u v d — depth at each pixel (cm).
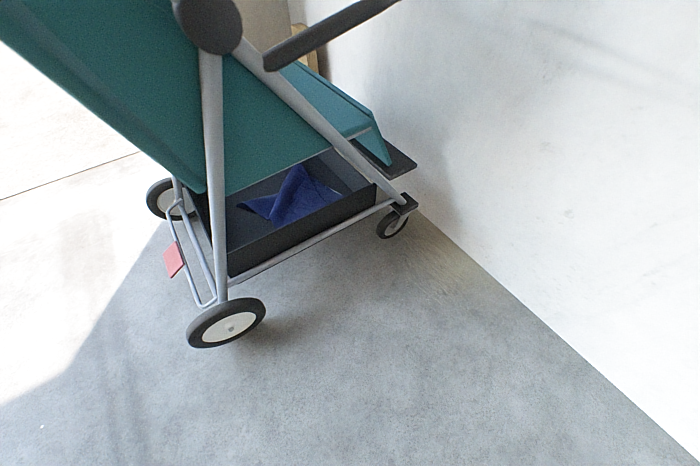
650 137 33.3
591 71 35.0
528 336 62.7
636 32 29.9
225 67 27.7
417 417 53.7
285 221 67.1
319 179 77.5
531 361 59.4
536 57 39.5
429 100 60.7
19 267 76.5
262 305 58.8
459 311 66.8
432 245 78.8
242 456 50.3
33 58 20.7
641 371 49.4
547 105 41.4
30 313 68.0
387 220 72.0
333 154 72.8
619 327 49.1
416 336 63.4
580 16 33.2
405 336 63.4
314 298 69.6
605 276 46.8
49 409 55.0
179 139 30.2
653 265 39.8
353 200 59.9
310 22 85.0
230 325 56.3
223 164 33.3
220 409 55.0
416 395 56.0
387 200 64.9
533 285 61.9
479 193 62.0
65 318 67.1
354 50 73.9
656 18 28.2
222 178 34.4
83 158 107.4
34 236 83.5
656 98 31.2
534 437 51.2
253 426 53.2
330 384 57.6
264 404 55.5
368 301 68.9
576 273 51.3
